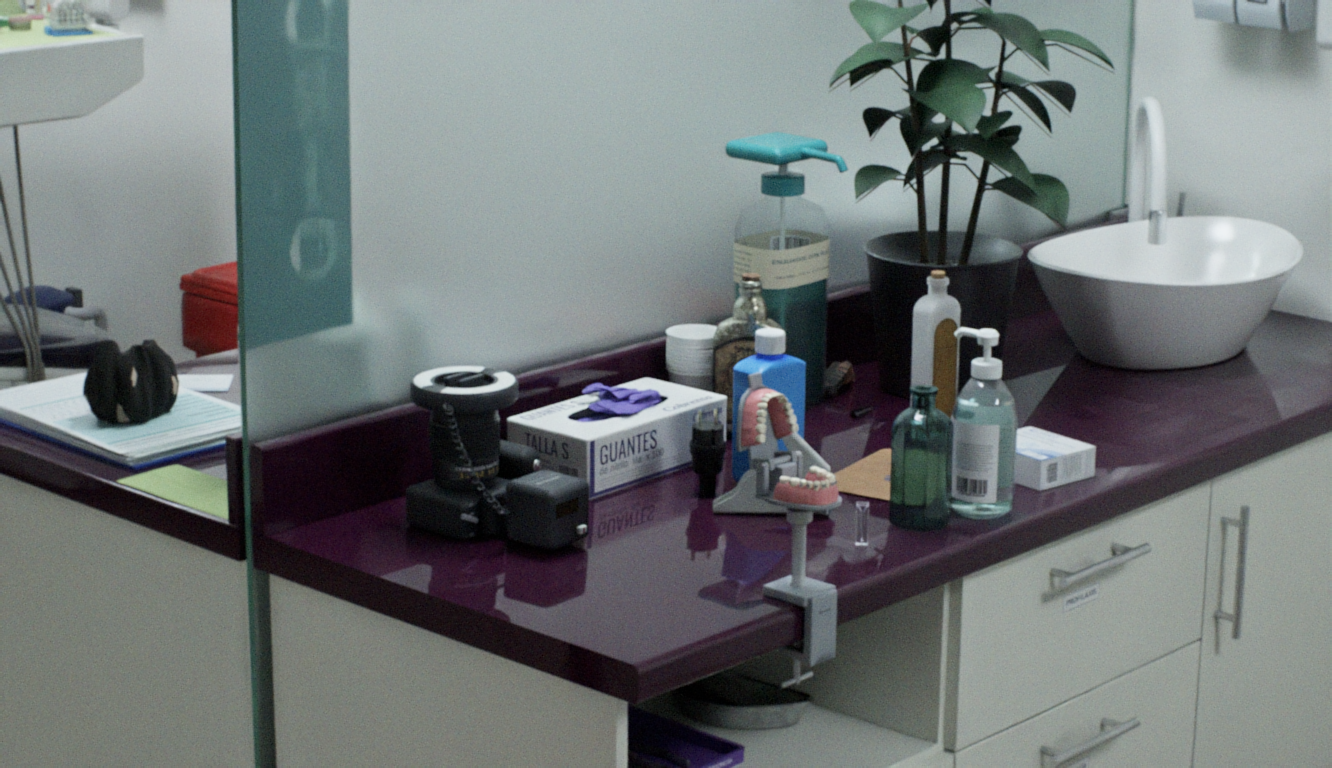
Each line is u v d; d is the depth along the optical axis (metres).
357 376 3.245
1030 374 3.823
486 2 3.280
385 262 3.243
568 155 3.425
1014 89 3.704
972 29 3.954
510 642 2.910
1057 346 3.963
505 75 3.324
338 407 3.232
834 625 2.986
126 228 6.017
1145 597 3.496
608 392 3.422
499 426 3.174
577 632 2.879
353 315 3.223
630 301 3.552
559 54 3.382
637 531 3.184
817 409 3.653
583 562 3.082
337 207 3.175
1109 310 3.773
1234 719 3.718
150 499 3.282
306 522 3.192
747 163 3.663
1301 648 3.815
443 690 3.018
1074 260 4.017
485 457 3.158
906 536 3.175
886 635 3.285
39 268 6.263
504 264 3.381
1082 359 3.899
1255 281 3.798
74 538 3.430
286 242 3.131
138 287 6.027
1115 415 3.640
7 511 3.519
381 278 3.243
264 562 3.160
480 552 3.110
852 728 3.307
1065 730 3.420
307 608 3.147
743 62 3.621
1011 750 3.343
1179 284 3.739
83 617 3.449
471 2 3.263
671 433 3.378
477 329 3.369
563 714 2.899
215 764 3.322
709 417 3.426
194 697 3.324
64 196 6.149
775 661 3.409
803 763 3.208
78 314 5.950
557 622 2.906
